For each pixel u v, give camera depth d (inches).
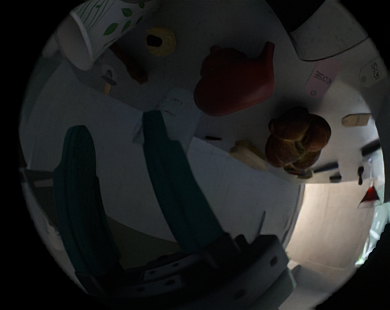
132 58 5.38
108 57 5.26
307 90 4.22
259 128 9.64
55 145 6.46
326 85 3.16
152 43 4.11
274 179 23.22
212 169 17.96
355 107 2.46
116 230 8.35
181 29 3.54
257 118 8.52
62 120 7.78
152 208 13.26
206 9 2.35
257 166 13.80
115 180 11.93
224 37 3.65
